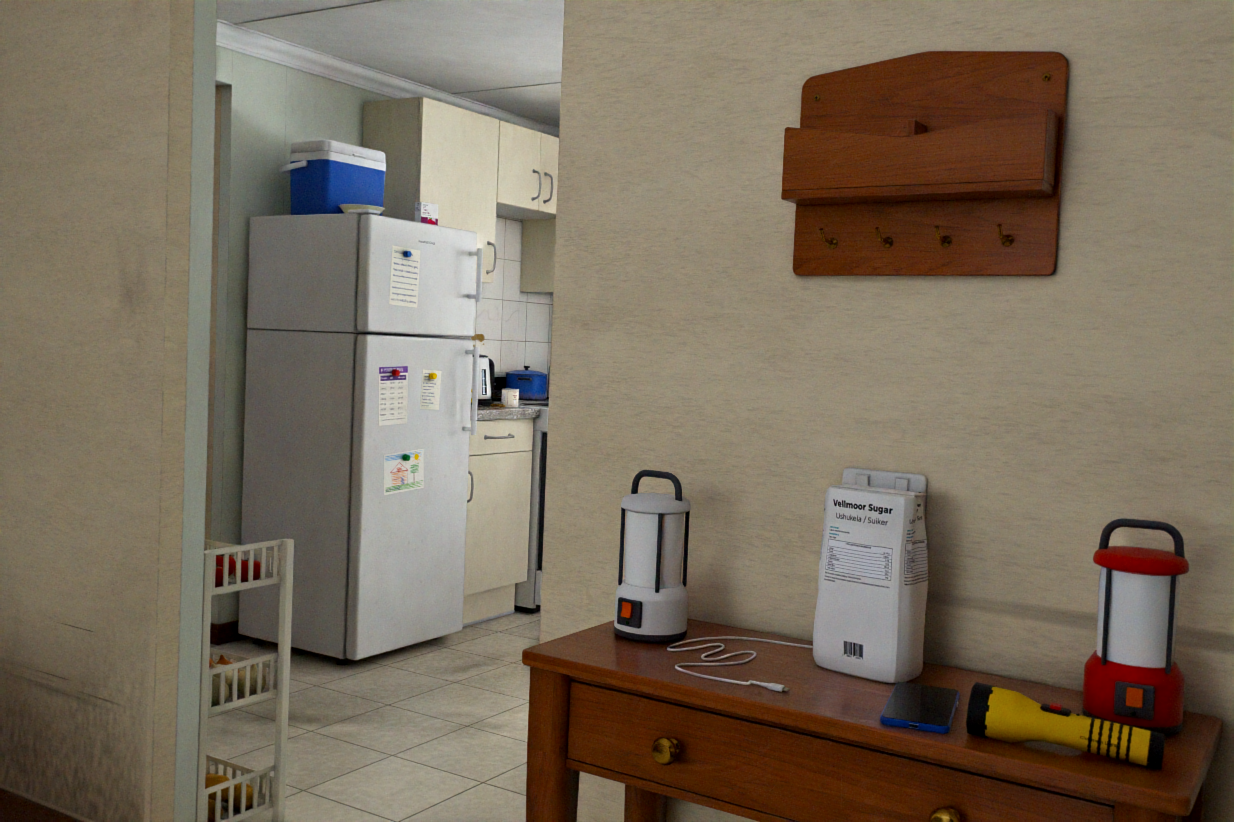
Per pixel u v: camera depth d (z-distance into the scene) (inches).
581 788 75.08
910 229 62.38
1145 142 56.63
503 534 194.64
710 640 64.54
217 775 110.70
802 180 63.00
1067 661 58.95
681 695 55.67
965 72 60.70
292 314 168.23
